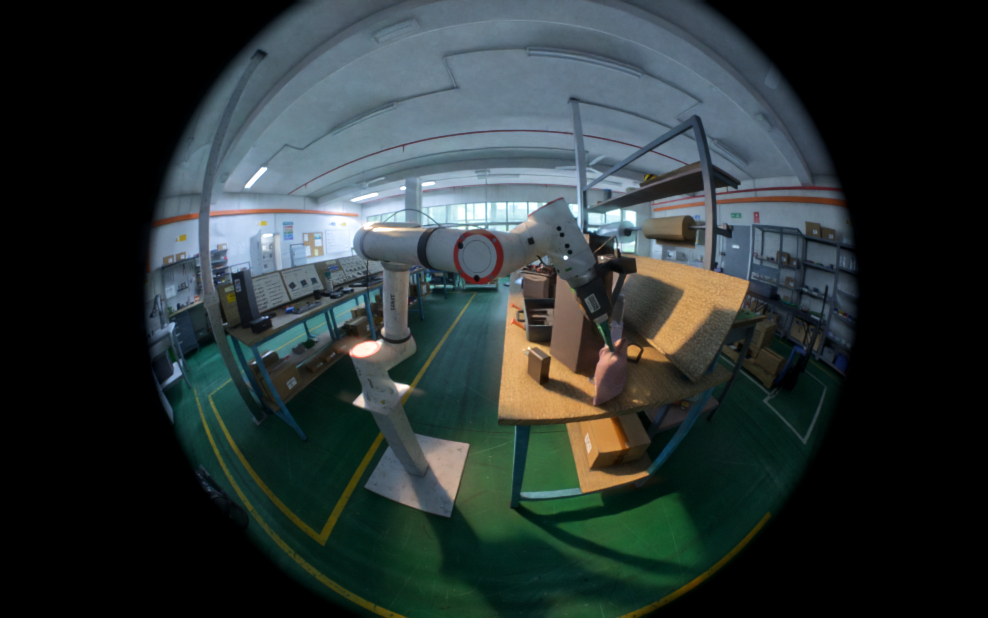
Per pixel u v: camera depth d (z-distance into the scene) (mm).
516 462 466
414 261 348
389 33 428
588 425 819
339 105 1250
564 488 686
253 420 544
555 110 2093
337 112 1364
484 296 4325
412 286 3679
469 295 4419
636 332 731
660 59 585
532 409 402
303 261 4006
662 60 584
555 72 1288
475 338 2447
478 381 1644
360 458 753
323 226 4945
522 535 448
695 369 372
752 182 1590
